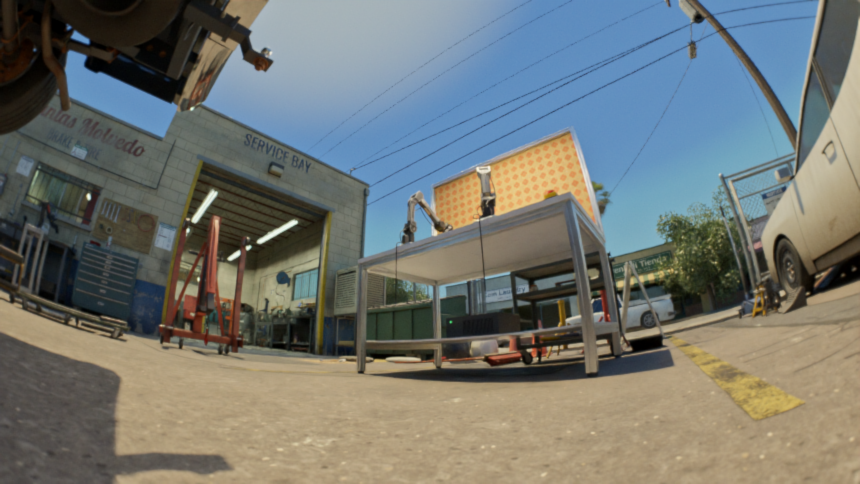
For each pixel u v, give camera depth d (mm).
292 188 6329
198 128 4854
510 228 1587
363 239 7481
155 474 178
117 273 2911
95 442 170
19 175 1924
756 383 324
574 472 275
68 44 645
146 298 3526
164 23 728
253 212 8545
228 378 1049
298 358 3662
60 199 2607
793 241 1391
